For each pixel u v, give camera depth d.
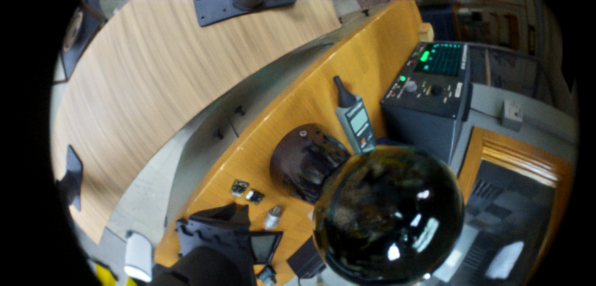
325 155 0.247
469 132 0.455
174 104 0.213
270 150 0.282
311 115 0.315
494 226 0.789
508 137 0.309
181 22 0.180
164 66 0.185
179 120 0.224
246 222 0.134
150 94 0.180
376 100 0.424
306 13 0.309
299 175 0.245
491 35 1.271
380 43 0.385
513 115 0.294
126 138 0.158
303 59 0.464
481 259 0.778
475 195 0.875
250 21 0.252
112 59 0.107
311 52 0.477
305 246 0.394
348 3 1.341
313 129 0.297
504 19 0.853
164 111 0.203
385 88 0.438
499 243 0.706
